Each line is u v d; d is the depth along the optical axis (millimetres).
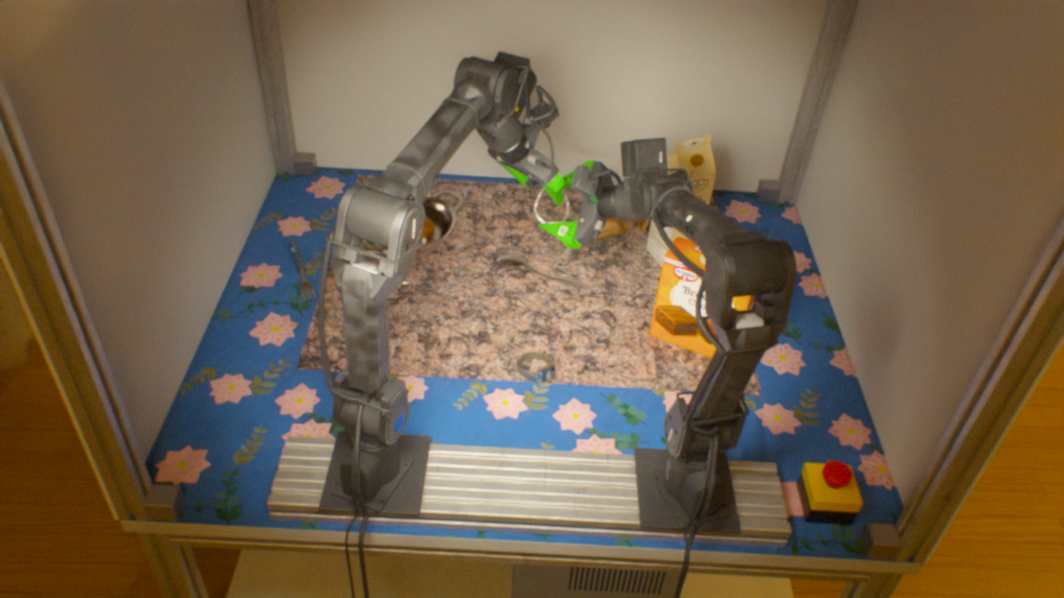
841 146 1642
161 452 1309
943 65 1256
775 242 970
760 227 1826
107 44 1108
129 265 1204
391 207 994
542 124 1290
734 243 978
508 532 1233
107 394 1087
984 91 1139
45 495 2106
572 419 1399
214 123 1498
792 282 961
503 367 1476
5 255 916
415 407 1401
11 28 904
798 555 1229
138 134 1209
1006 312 1058
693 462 1175
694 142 1566
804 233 1818
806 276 1709
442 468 1262
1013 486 2274
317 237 1725
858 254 1529
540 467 1272
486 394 1430
